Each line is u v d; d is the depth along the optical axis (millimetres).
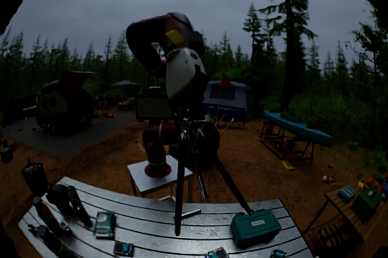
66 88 3307
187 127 255
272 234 397
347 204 462
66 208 398
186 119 254
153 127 768
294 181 1909
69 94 3558
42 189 821
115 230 416
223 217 566
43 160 1633
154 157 878
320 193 1491
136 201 616
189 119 278
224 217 566
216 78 18187
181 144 266
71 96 3691
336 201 535
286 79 7493
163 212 575
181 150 264
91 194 580
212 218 560
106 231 376
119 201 589
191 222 533
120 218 487
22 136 2328
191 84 268
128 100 8238
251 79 12111
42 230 127
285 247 355
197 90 250
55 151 2125
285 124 2802
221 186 1875
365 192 356
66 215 372
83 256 230
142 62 477
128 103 8300
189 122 253
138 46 339
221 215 579
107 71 23535
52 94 2826
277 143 3227
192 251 388
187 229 493
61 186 403
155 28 289
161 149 900
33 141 2259
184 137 267
